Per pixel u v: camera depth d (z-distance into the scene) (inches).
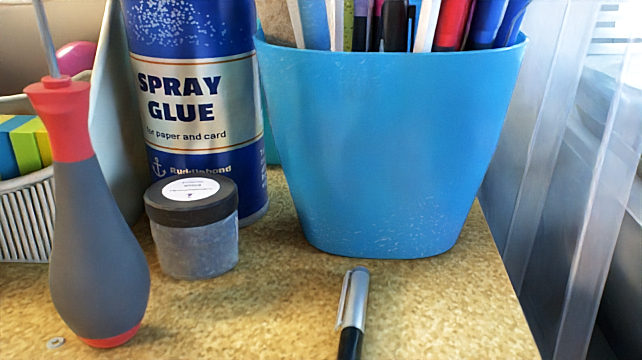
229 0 10.97
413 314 10.25
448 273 11.45
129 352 9.39
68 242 8.38
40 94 7.58
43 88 7.68
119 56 12.37
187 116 11.57
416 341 9.60
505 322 10.08
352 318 9.57
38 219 11.37
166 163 12.19
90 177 8.23
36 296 10.80
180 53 11.00
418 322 10.05
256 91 12.33
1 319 10.21
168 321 10.09
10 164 11.21
